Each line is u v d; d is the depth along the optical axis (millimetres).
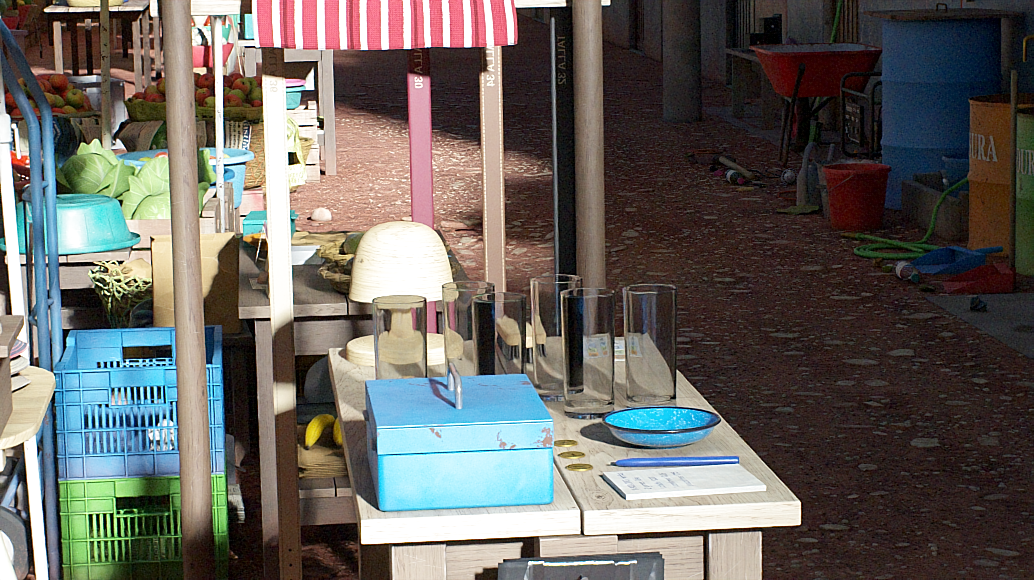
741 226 10768
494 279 3925
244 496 6022
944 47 10971
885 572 5242
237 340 6272
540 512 2525
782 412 6866
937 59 10984
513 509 2536
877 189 10516
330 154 13054
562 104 3894
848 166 10738
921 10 11380
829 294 8858
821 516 5724
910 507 5779
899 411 6880
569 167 3911
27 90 10200
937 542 5483
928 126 11040
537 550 2545
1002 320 8257
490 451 2535
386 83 19626
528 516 2524
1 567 2995
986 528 5594
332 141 13045
